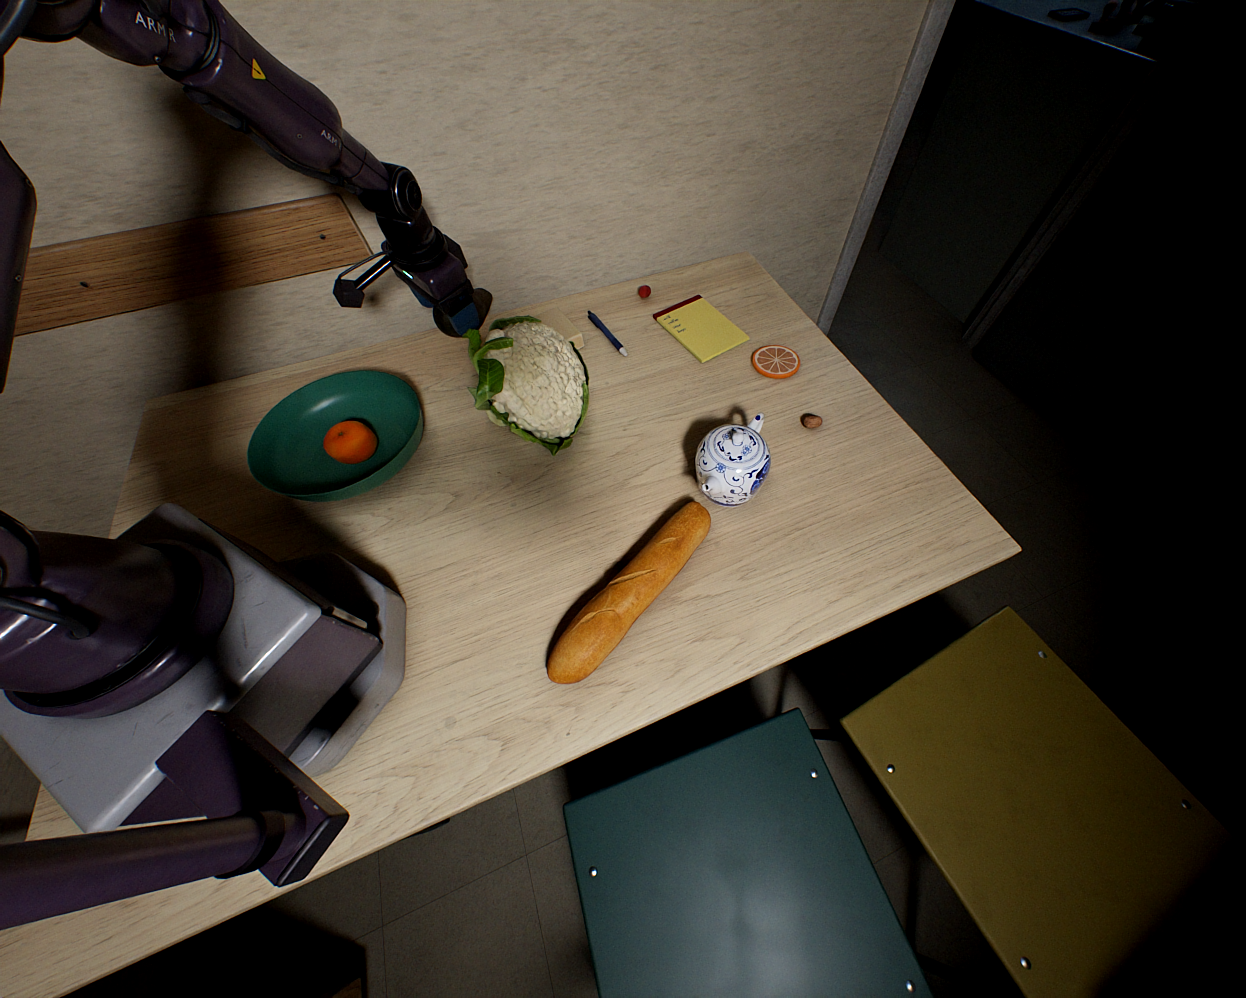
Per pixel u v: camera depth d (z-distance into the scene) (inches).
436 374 29.18
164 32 10.04
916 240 78.97
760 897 23.74
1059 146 56.36
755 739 27.64
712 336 30.58
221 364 29.91
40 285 22.99
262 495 24.30
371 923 36.48
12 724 12.25
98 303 24.44
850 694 45.35
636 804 25.93
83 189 21.44
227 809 11.23
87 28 9.35
